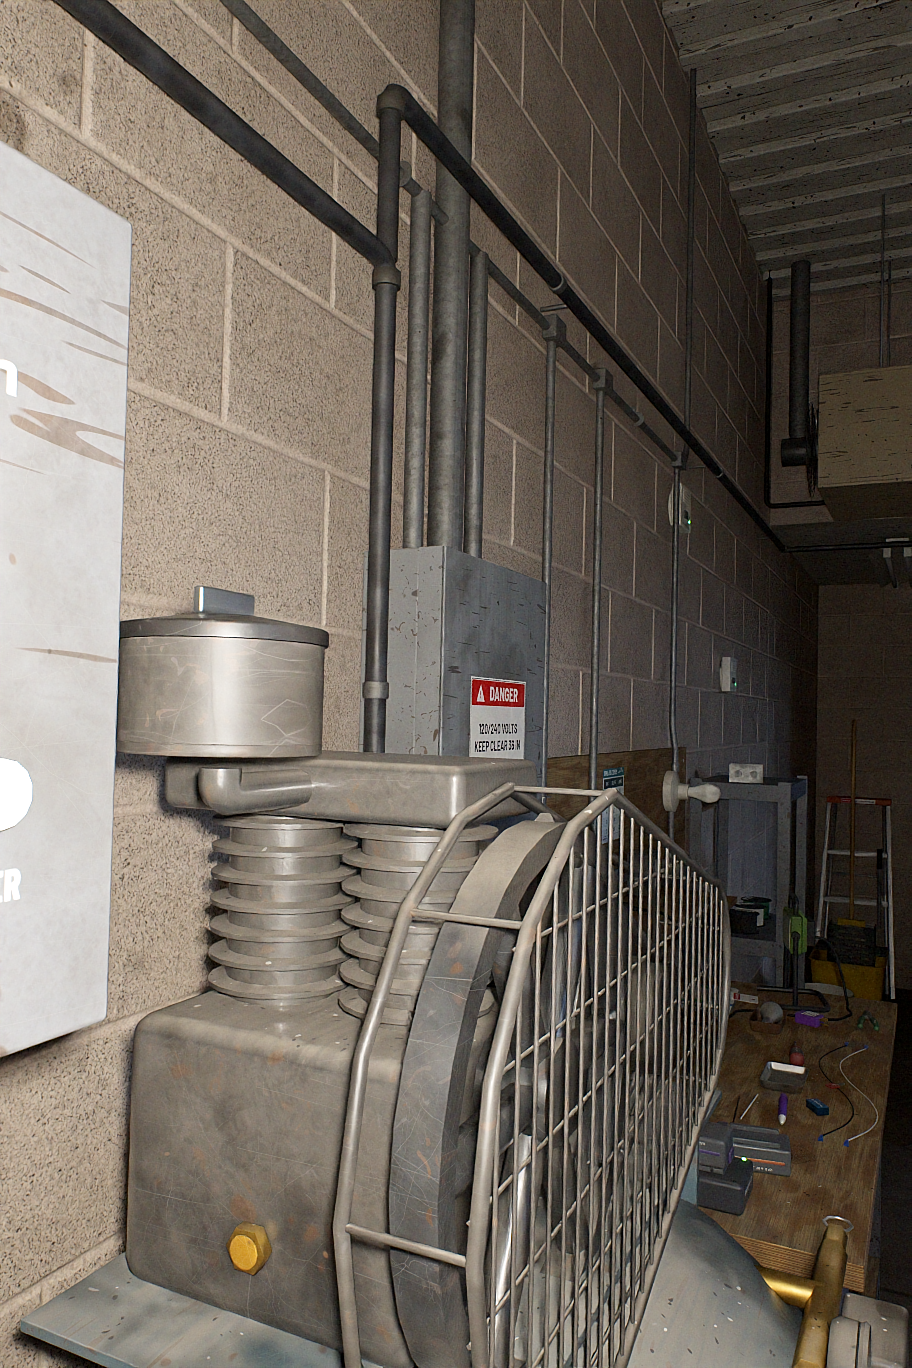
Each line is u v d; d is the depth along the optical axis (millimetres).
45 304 323
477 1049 565
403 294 1420
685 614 3056
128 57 842
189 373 1015
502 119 1735
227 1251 547
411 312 1387
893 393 3535
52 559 327
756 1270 720
